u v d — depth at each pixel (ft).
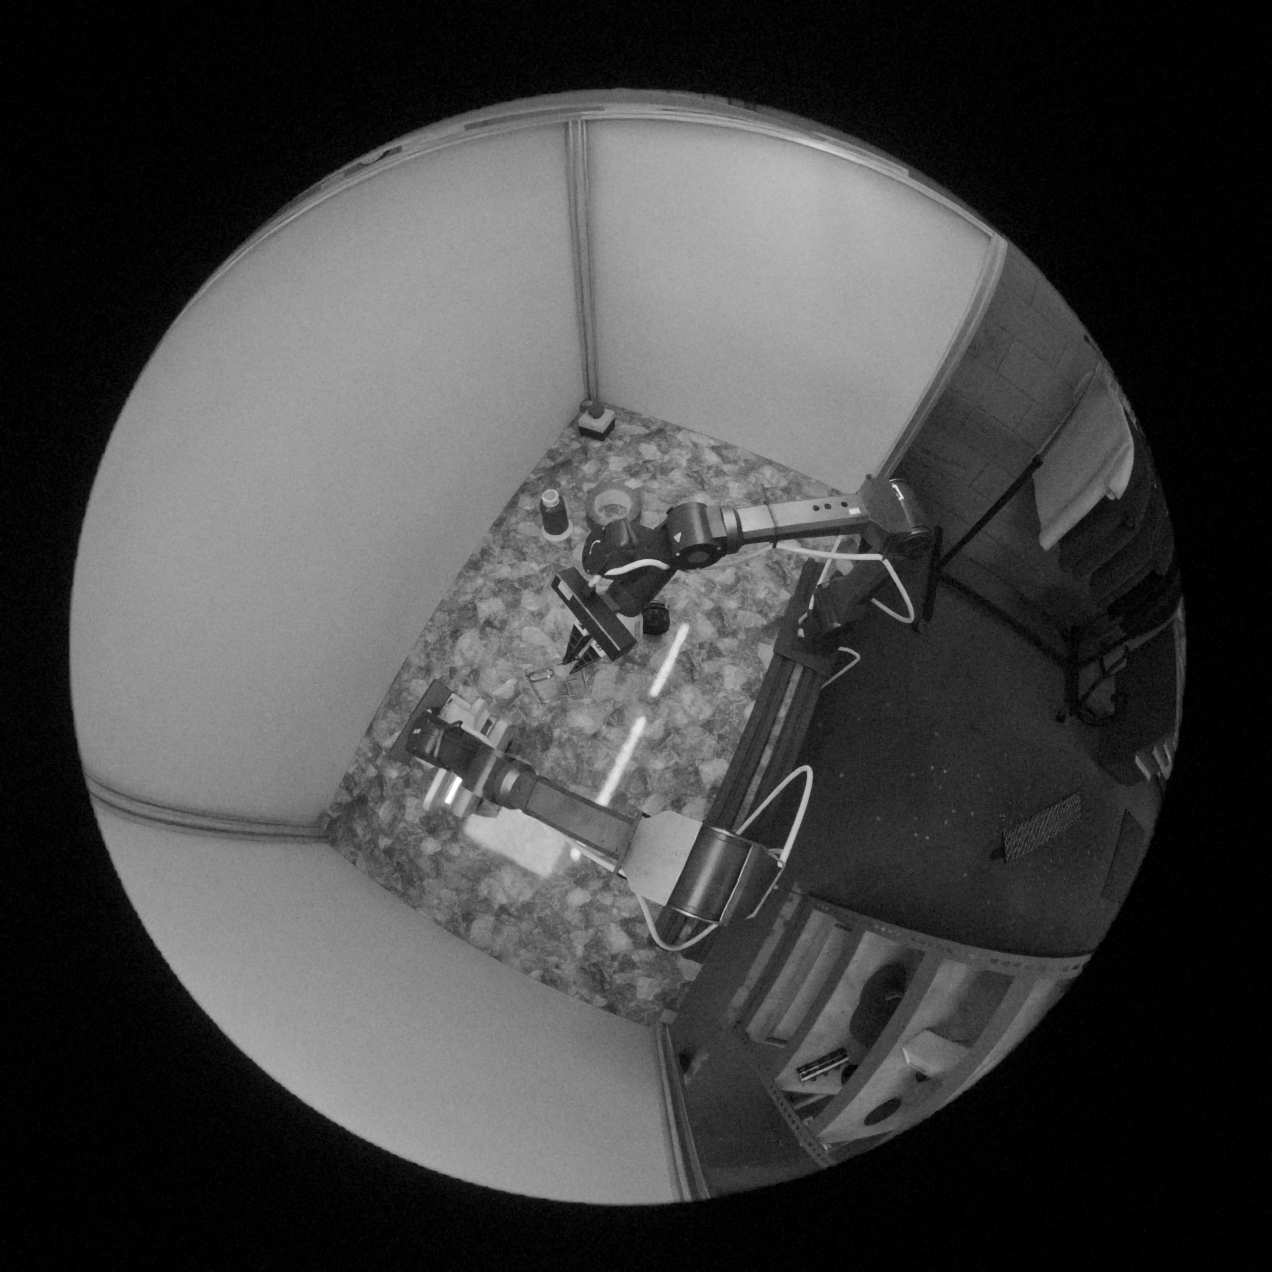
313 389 1.389
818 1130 1.605
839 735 5.512
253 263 0.677
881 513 1.542
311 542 1.797
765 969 4.497
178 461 0.923
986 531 5.831
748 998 4.362
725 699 2.918
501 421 2.826
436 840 2.590
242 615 1.534
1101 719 5.388
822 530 1.597
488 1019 1.580
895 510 1.545
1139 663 4.406
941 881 4.751
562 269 2.414
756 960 4.547
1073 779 5.077
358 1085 0.680
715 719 2.874
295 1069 0.534
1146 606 2.745
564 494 3.470
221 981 0.665
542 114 2.451
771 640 3.057
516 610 3.128
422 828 2.613
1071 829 4.762
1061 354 2.583
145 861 0.797
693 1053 4.088
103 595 0.727
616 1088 1.349
